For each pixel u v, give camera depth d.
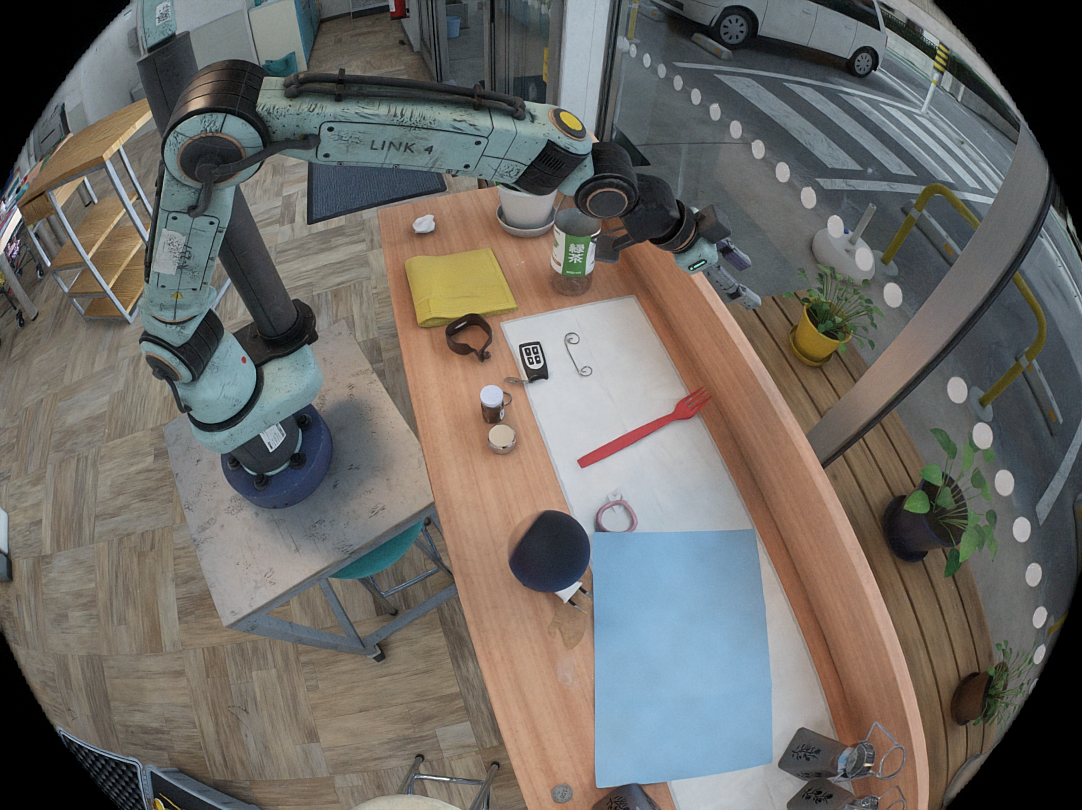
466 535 0.551
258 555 0.591
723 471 0.599
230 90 0.185
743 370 0.564
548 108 0.287
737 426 0.607
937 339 0.409
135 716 1.018
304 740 1.097
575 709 0.454
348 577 0.788
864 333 1.947
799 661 0.473
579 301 0.737
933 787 0.502
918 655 0.693
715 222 0.365
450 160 0.281
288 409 0.525
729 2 3.513
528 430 0.622
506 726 0.443
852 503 0.870
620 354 0.687
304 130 0.225
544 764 0.422
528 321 0.712
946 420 1.718
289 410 0.528
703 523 0.563
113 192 2.589
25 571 1.174
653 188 0.347
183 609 1.254
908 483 0.893
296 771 1.041
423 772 1.084
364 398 0.724
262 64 3.199
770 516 0.569
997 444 1.663
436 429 0.619
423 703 1.190
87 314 1.829
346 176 2.398
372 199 2.276
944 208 2.788
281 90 0.210
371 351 1.790
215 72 0.184
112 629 1.166
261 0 2.879
